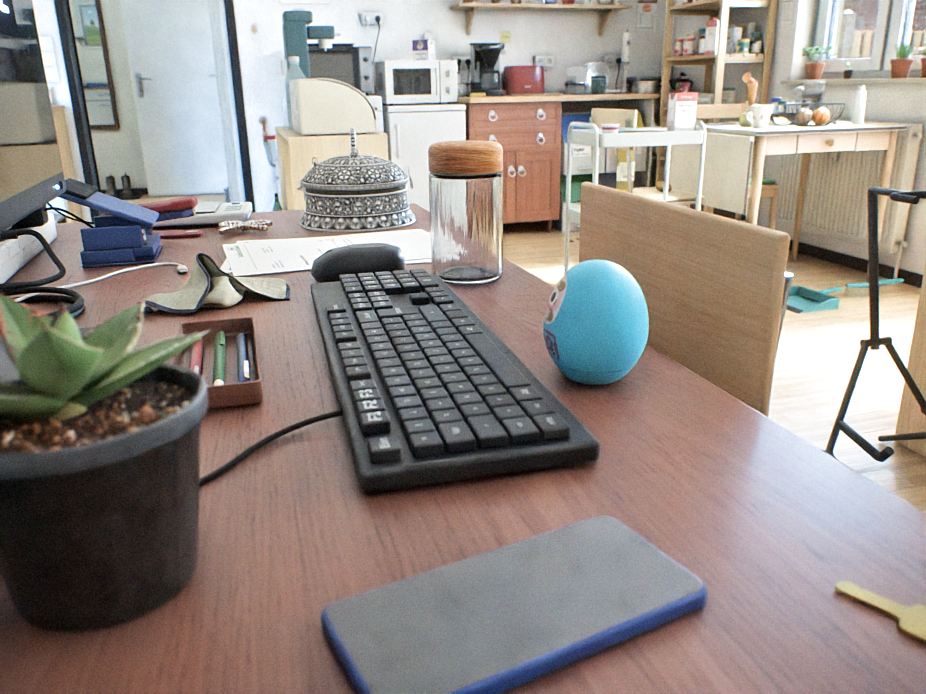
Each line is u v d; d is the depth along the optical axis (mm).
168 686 290
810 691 282
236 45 4729
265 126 4929
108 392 326
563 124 5068
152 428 301
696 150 3687
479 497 419
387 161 1249
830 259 4248
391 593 327
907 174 3624
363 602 321
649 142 2909
